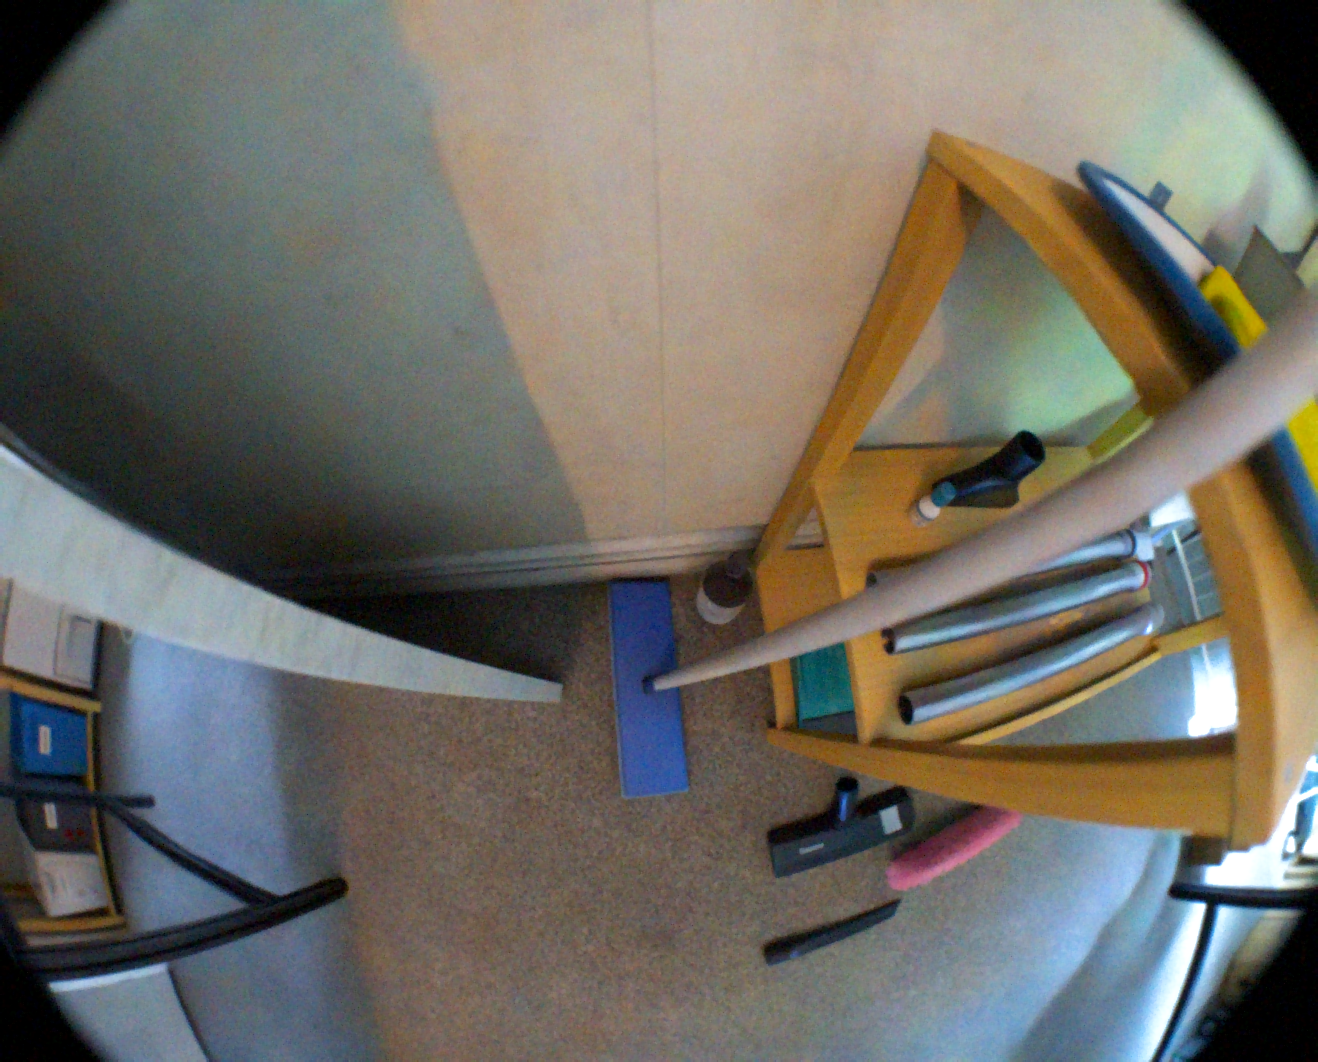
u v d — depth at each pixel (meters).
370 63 0.106
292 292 0.226
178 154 0.093
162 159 0.088
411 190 0.186
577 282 0.274
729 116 0.167
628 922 0.607
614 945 0.587
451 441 0.432
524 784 0.719
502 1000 0.527
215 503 0.465
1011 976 0.426
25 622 0.448
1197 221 0.106
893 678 0.365
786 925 0.585
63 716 0.536
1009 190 0.112
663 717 0.733
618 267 0.265
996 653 0.363
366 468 0.455
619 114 0.165
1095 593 0.342
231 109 0.090
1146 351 0.076
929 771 0.237
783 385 0.393
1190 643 0.264
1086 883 0.484
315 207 0.175
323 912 0.582
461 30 0.104
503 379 0.358
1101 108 0.083
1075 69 0.069
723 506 0.637
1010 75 0.098
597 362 0.352
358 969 0.527
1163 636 0.314
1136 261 0.099
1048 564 0.364
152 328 0.193
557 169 0.193
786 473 0.556
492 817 0.694
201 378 0.264
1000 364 0.350
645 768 0.691
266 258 0.193
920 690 0.340
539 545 0.716
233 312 0.220
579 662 0.805
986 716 0.339
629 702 0.733
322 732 0.754
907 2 0.081
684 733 0.747
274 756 0.726
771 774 0.707
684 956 0.572
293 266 0.207
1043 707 0.325
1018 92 0.107
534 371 0.354
